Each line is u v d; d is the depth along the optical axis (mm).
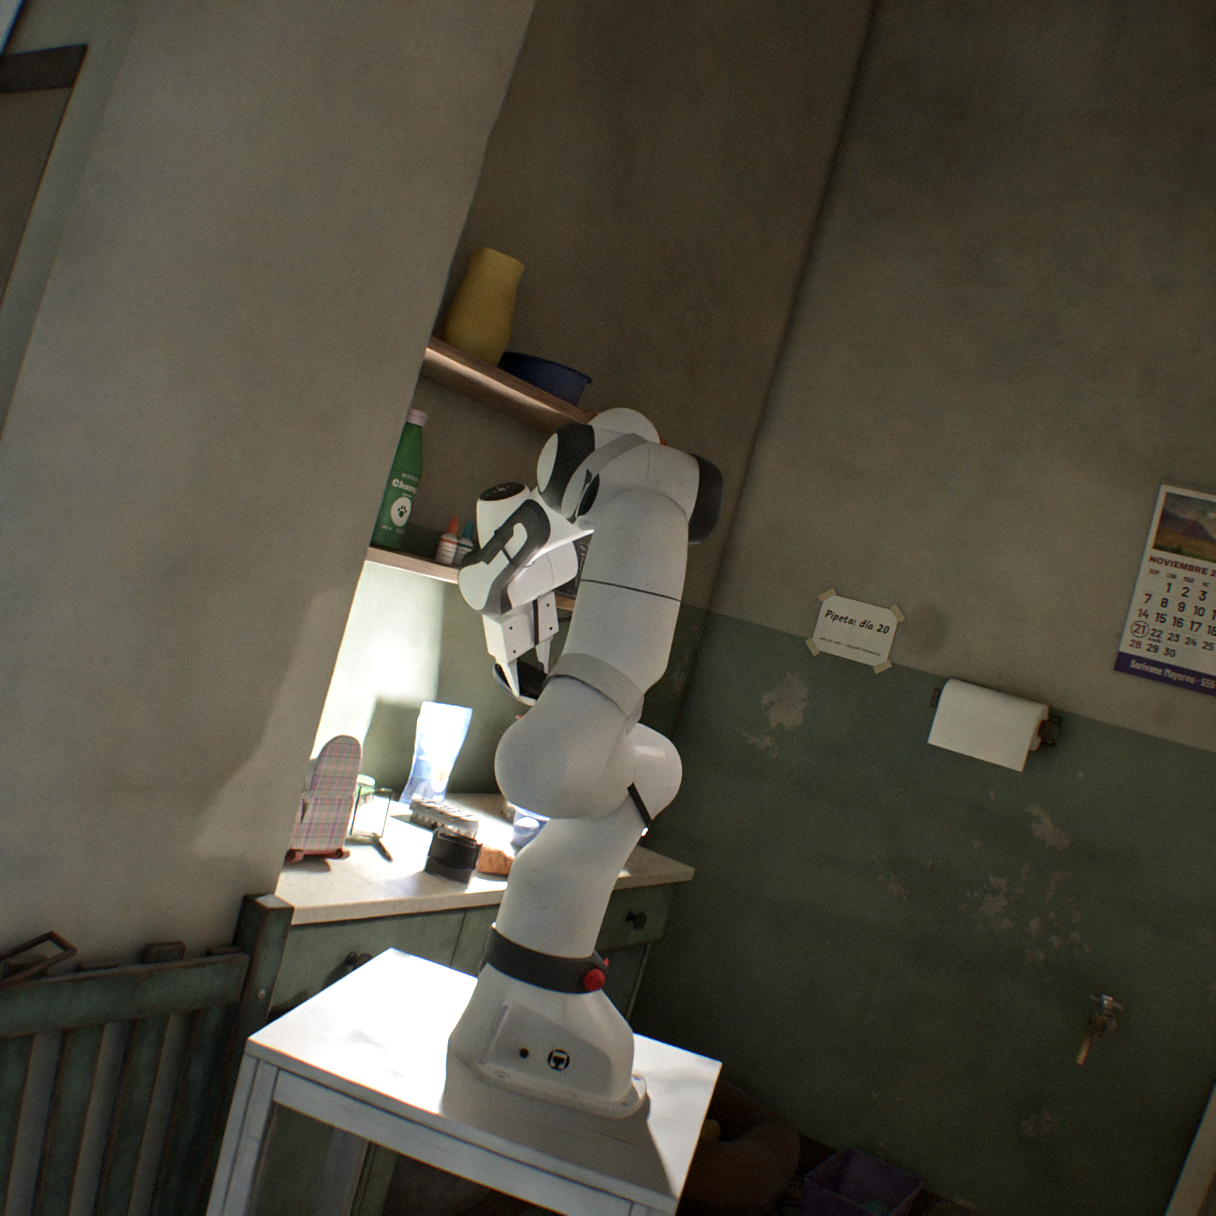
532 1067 1238
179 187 1007
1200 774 2499
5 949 1022
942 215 3004
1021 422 2825
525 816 2117
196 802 1181
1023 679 2732
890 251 3062
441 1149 1110
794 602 3050
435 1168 1988
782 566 3082
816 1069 2823
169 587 1099
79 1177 1137
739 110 2747
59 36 996
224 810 1215
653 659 1278
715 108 2663
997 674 2764
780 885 2948
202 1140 1243
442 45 1218
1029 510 2784
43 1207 1065
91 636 1039
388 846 1870
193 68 986
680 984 3038
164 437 1058
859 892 2845
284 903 1272
